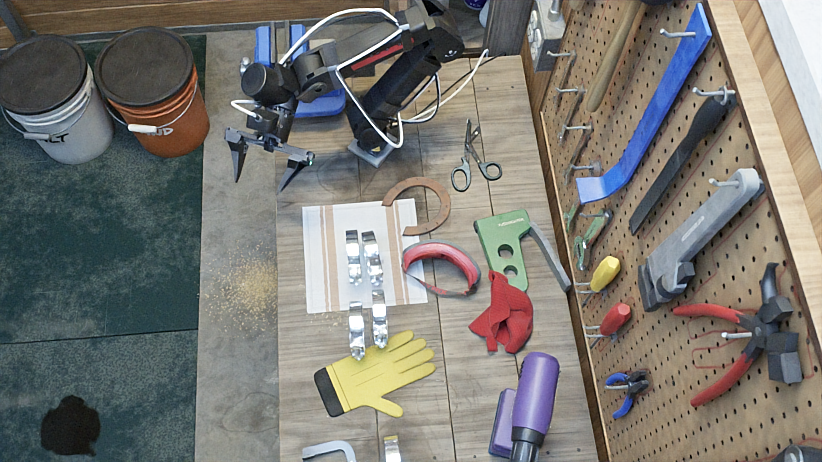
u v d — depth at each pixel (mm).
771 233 718
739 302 793
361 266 1546
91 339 2404
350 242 1466
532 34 1503
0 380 2343
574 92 1331
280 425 1411
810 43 675
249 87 1339
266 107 1393
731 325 814
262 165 2680
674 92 885
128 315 2438
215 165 2678
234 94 2807
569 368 1463
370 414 1421
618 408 1219
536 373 1205
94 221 2579
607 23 1136
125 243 2546
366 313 1505
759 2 742
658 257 936
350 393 1431
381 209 1603
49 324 2422
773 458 706
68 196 2619
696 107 859
